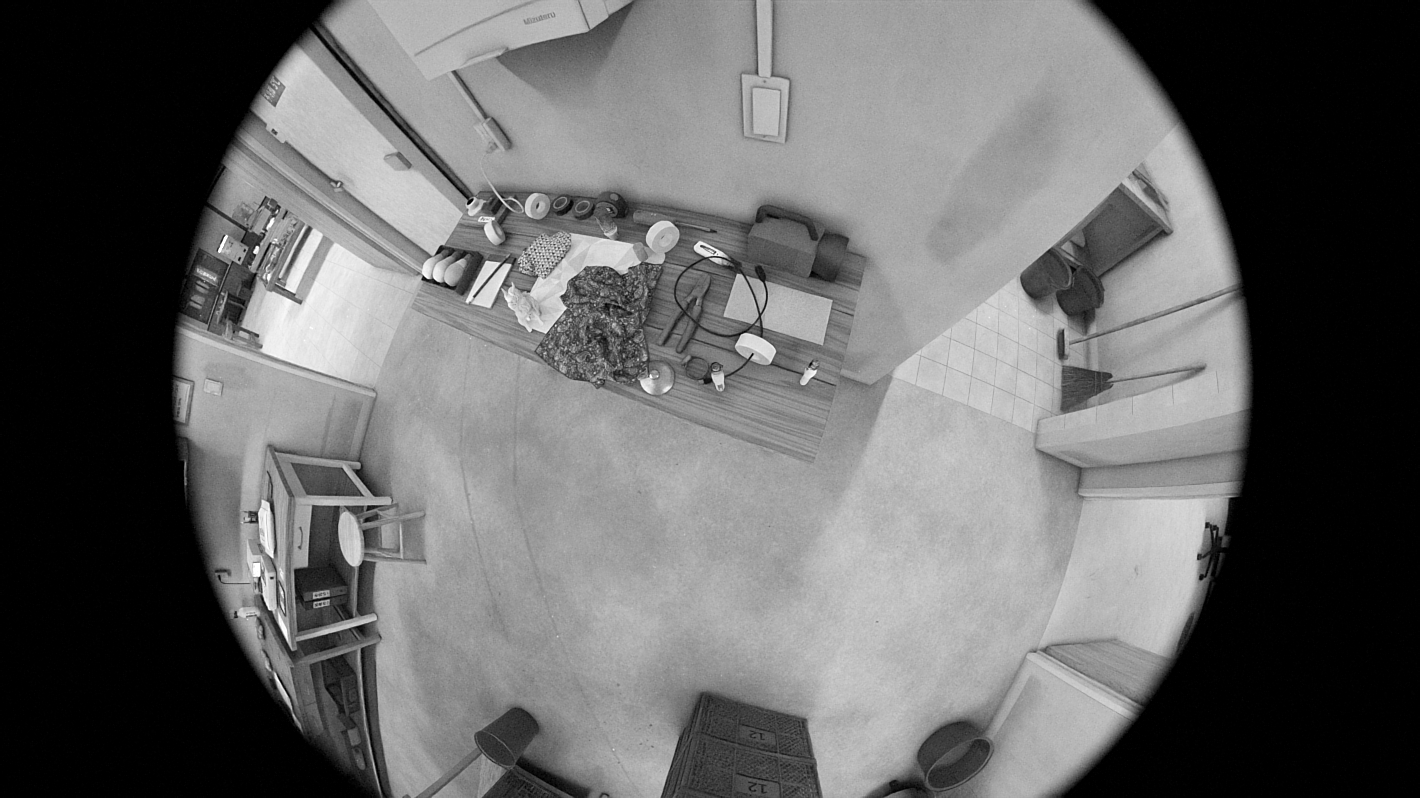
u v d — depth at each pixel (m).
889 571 1.204
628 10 0.282
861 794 0.863
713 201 0.674
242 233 2.654
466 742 1.076
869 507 1.282
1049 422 1.162
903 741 0.944
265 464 0.852
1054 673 0.720
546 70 0.402
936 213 0.463
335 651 0.879
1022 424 1.264
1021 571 1.093
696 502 1.363
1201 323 0.458
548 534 1.386
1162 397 0.521
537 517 1.409
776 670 1.147
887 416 1.361
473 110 0.498
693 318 0.645
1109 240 1.083
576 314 0.689
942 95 0.272
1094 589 0.954
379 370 1.752
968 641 1.052
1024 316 1.382
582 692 1.177
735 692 1.135
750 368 0.626
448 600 1.336
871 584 1.200
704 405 0.619
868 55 0.268
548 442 1.489
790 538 1.289
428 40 0.222
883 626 1.143
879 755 0.938
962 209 0.425
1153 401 0.562
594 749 1.078
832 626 1.174
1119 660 0.557
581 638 1.253
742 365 0.610
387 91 0.415
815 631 1.177
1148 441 0.605
